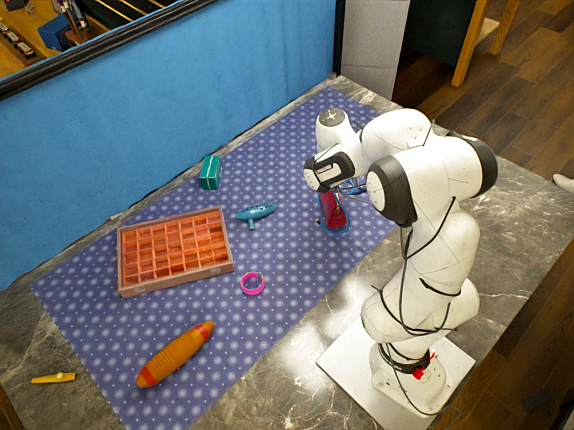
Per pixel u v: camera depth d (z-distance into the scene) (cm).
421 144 72.2
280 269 137.8
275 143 175.3
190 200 157.9
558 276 210.6
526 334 193.3
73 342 125.5
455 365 115.6
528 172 159.4
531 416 172.5
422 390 105.0
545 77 310.3
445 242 66.8
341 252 140.9
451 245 66.7
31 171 122.6
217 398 113.9
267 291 133.0
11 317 131.5
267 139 177.0
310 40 178.9
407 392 108.3
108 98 127.5
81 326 128.5
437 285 73.6
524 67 319.0
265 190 159.4
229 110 167.8
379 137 76.6
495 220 146.4
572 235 141.4
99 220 150.7
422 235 69.9
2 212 123.2
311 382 115.5
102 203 148.5
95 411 113.4
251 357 120.3
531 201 150.9
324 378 116.0
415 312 80.9
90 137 130.4
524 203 150.5
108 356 122.4
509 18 307.7
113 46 116.0
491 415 173.3
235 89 163.0
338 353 118.9
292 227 148.1
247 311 129.1
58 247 144.4
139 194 157.4
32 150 119.4
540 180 156.8
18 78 104.4
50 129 120.3
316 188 106.8
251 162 169.0
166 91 140.6
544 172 253.4
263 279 132.4
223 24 142.2
